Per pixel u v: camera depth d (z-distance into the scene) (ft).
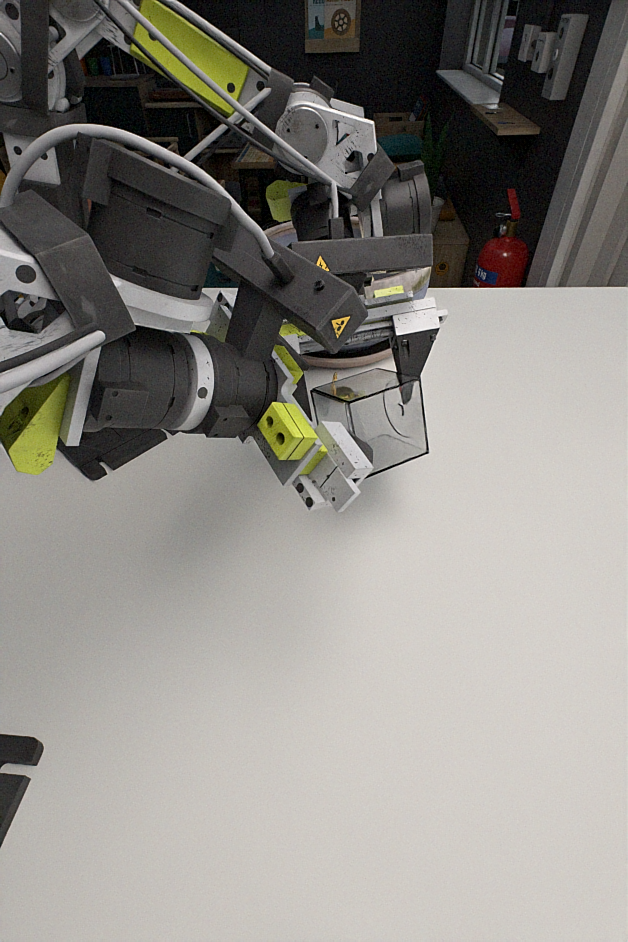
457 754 1.159
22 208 0.685
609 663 1.308
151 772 1.147
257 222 12.714
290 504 1.742
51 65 1.198
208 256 0.762
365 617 1.418
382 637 1.373
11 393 0.643
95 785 1.131
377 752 1.166
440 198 7.536
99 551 1.612
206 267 0.774
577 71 4.181
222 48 1.198
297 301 0.850
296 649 1.353
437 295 2.927
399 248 1.313
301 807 1.091
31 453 0.772
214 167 12.779
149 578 1.532
